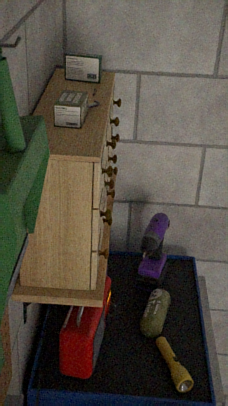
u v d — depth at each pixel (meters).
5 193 0.568
